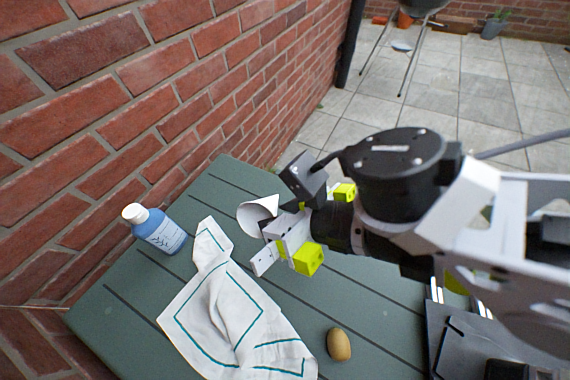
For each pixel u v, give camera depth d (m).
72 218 0.443
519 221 0.113
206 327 0.390
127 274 0.451
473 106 1.792
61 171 0.394
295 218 0.235
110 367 0.361
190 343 0.376
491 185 0.108
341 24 1.577
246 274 0.439
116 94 0.426
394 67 2.238
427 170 0.113
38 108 0.336
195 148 0.693
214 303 0.382
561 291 0.091
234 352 0.357
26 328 0.380
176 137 0.606
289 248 0.207
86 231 0.478
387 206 0.137
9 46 0.290
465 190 0.111
